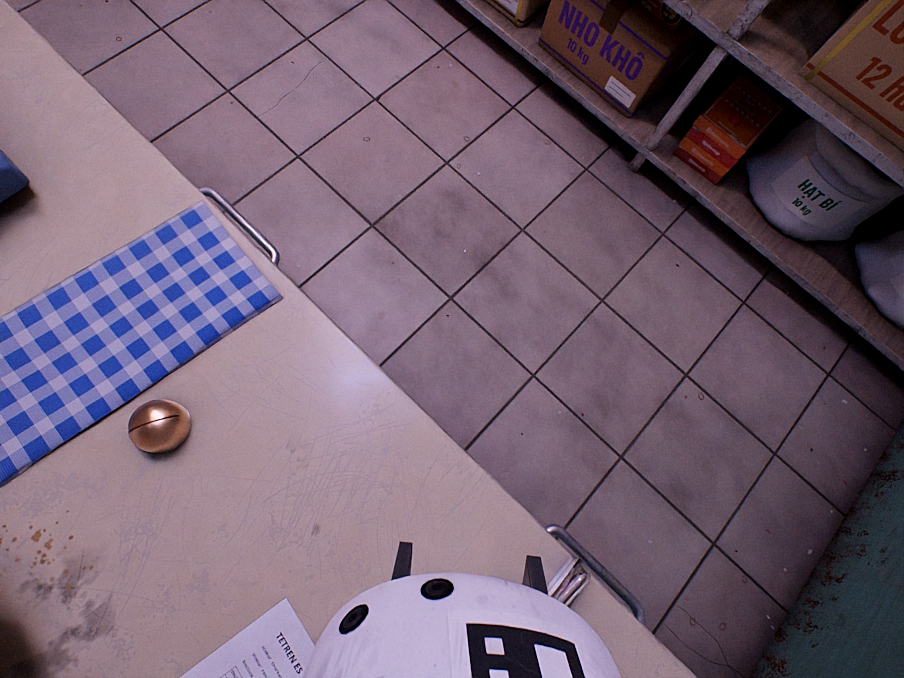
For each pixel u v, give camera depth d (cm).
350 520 36.5
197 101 137.0
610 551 114.6
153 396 37.5
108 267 39.7
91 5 142.3
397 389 39.6
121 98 134.7
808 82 100.6
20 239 39.8
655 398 126.4
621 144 148.3
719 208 133.2
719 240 142.2
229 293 40.0
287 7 149.6
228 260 40.8
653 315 133.1
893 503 114.3
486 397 121.8
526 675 8.9
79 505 34.9
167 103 135.8
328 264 127.4
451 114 144.8
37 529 34.2
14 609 32.7
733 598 114.5
